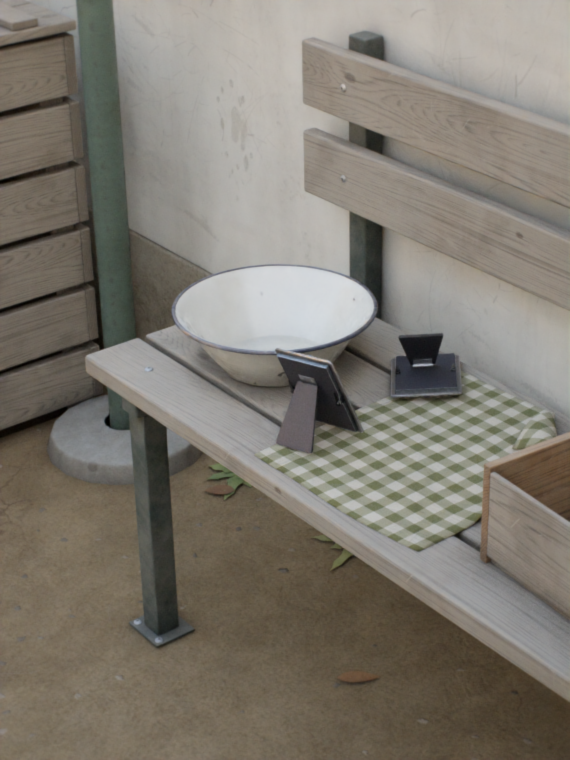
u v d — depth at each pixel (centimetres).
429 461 213.5
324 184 252.1
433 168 240.1
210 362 239.6
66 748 234.0
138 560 275.2
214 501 290.9
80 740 235.5
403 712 239.4
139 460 242.8
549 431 214.9
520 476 190.2
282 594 265.8
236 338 243.6
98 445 300.8
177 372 237.0
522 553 185.9
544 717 237.8
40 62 285.7
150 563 250.3
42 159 293.0
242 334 244.3
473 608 185.3
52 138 292.7
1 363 303.5
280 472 212.1
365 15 242.0
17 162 290.1
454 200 228.9
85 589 268.2
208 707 241.3
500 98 224.5
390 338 245.2
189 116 288.5
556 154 210.3
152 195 306.9
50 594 267.2
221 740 234.8
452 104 223.2
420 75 229.3
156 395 231.1
